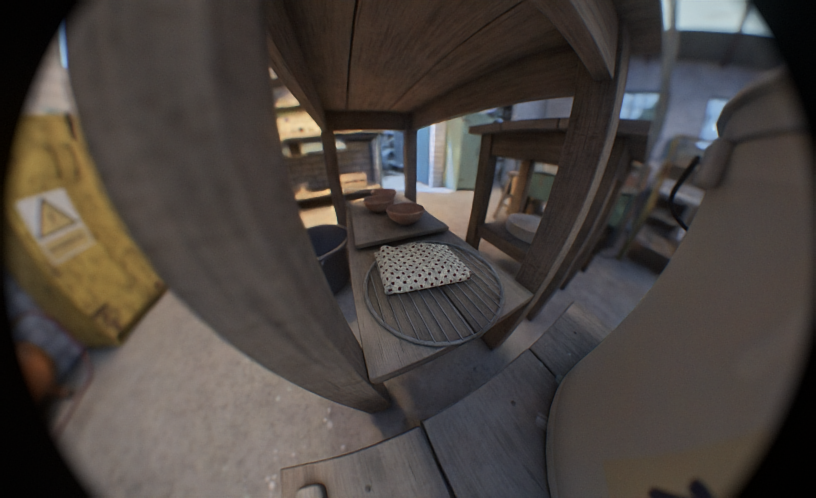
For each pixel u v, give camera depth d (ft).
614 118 0.365
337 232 2.390
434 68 0.887
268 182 0.179
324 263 1.694
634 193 1.374
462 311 0.839
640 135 0.468
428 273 0.966
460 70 0.886
